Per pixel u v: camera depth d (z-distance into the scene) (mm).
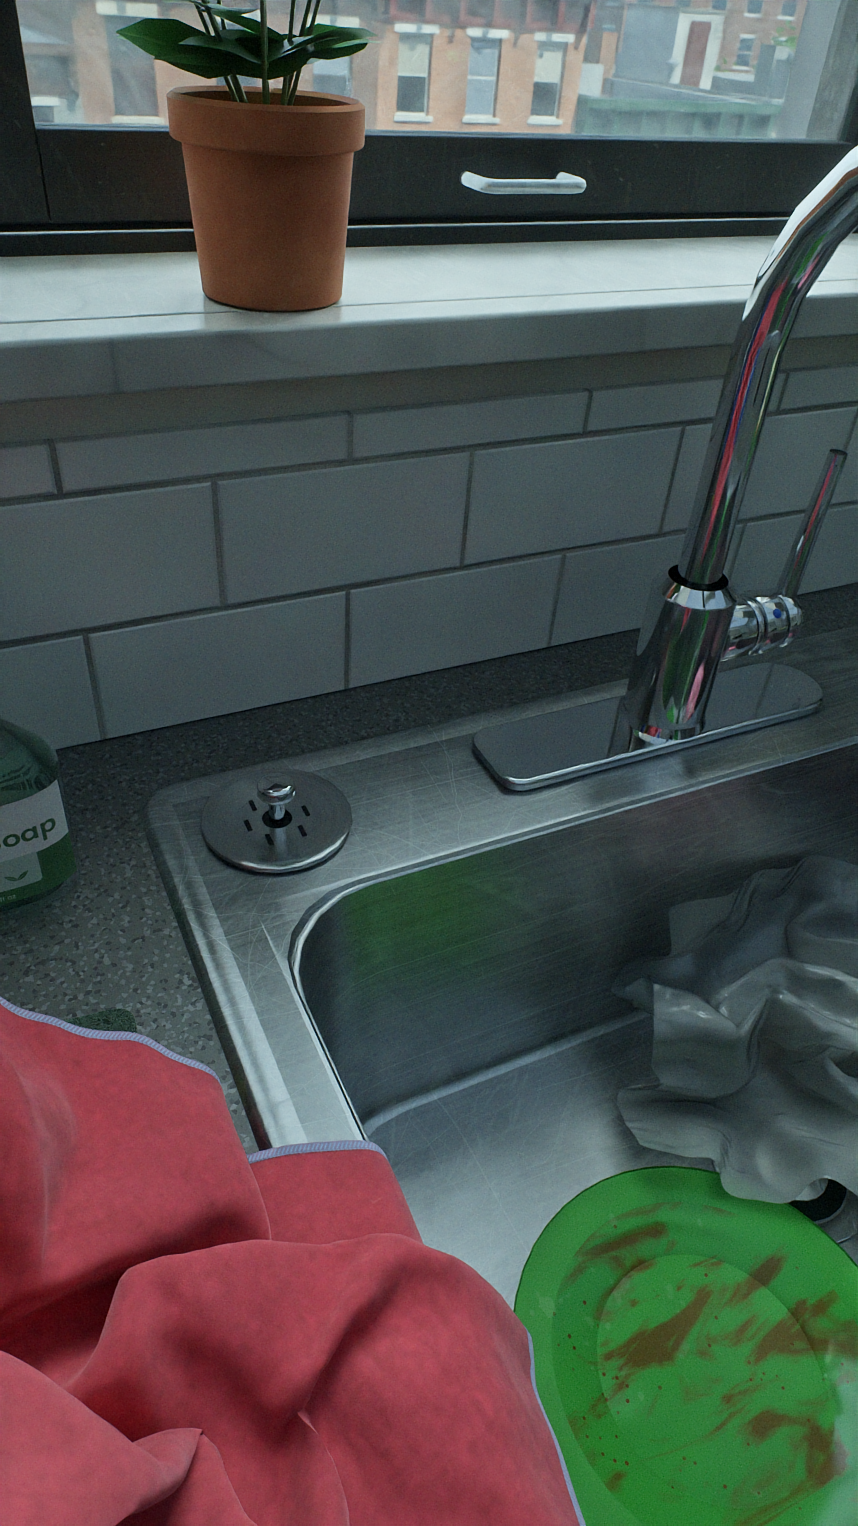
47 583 497
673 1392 483
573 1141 595
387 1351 313
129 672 547
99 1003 424
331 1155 370
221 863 492
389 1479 289
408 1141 588
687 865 606
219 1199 334
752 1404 481
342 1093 395
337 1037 531
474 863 517
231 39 418
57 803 438
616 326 529
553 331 514
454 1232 547
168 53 406
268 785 499
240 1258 316
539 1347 486
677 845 590
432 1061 599
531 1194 567
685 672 559
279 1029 416
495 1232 548
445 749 578
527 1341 357
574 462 596
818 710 635
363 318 471
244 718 593
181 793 530
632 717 593
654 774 571
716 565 532
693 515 523
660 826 572
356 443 526
